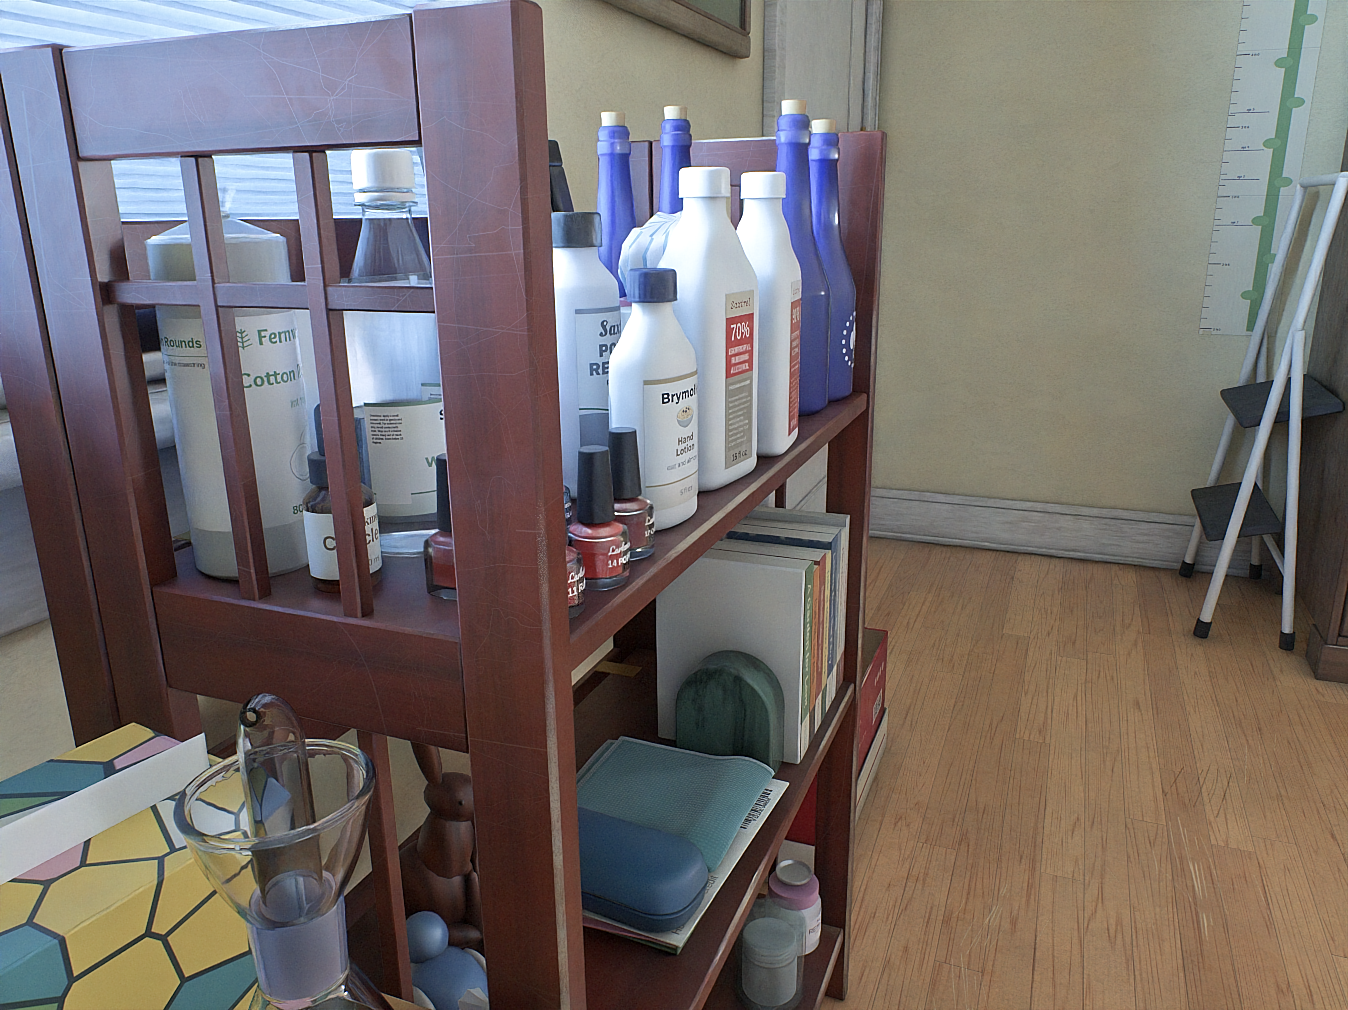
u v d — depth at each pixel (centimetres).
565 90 109.4
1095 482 259.4
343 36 35.4
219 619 45.8
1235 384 241.3
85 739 51.7
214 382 42.5
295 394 48.5
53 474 47.2
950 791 159.2
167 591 46.7
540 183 35.0
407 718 43.0
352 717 44.2
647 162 99.2
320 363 40.0
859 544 101.4
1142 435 252.1
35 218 43.2
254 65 37.1
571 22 109.2
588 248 58.7
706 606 89.1
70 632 49.9
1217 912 131.1
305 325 53.5
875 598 238.7
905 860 142.5
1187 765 165.7
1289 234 222.2
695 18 135.3
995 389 262.7
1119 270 244.2
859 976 121.0
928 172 254.8
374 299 38.3
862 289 94.5
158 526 47.2
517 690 40.0
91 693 50.5
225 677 46.7
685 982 64.6
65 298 43.8
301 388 49.2
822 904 114.6
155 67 38.9
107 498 46.2
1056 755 169.2
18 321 45.3
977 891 135.8
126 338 44.6
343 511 41.6
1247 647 209.6
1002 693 191.1
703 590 88.8
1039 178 245.5
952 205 254.7
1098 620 224.3
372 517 46.9
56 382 45.8
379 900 47.2
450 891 66.3
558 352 59.1
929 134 252.3
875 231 92.7
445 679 41.6
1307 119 222.0
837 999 117.5
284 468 48.3
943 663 204.1
